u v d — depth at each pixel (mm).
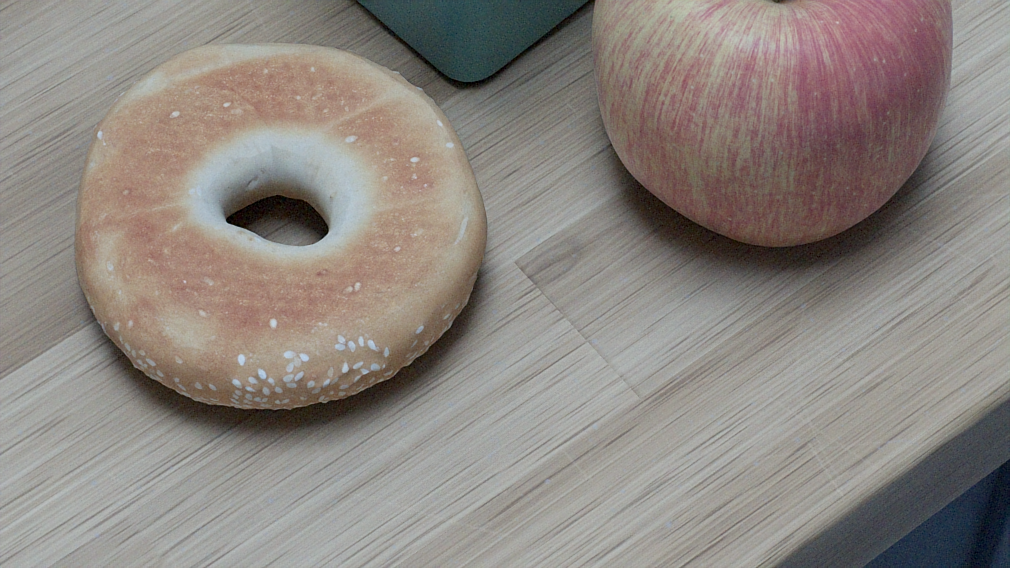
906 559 742
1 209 628
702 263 621
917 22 580
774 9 578
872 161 591
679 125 581
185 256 591
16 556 583
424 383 605
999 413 610
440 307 591
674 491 592
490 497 591
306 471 594
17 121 640
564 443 598
